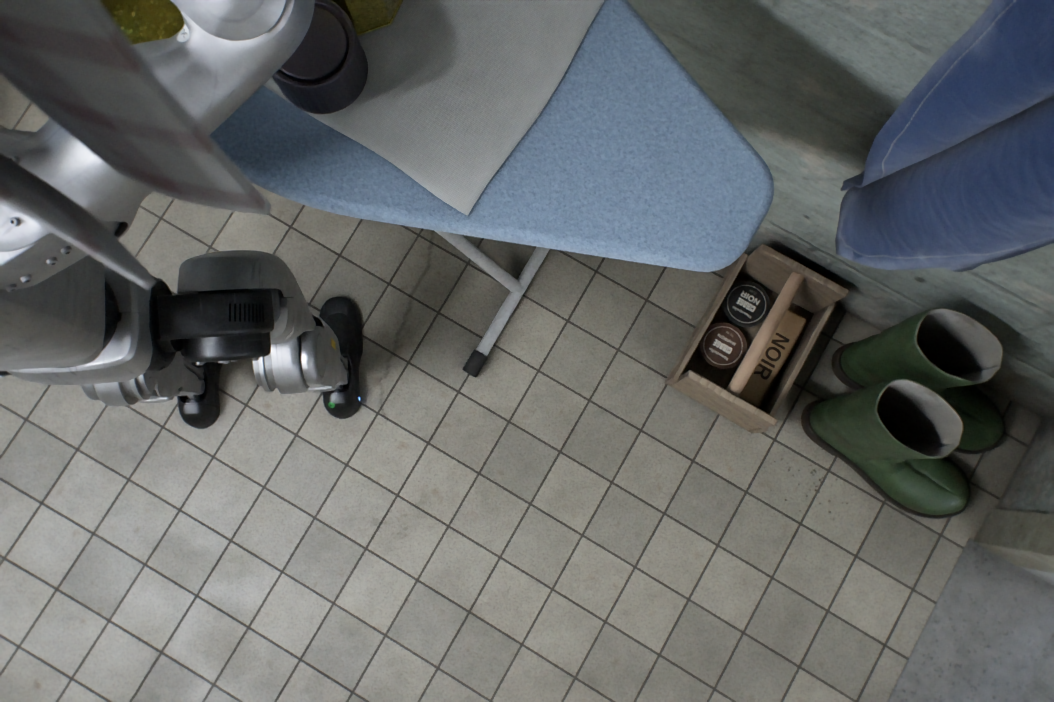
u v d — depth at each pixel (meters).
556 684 1.624
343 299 1.698
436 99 0.844
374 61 0.849
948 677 1.620
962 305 1.415
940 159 0.883
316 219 1.737
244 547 1.659
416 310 1.713
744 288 1.682
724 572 1.646
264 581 1.651
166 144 0.177
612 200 0.832
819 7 0.947
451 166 0.834
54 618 1.647
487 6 0.855
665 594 1.642
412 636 1.636
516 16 0.854
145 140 0.178
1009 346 1.461
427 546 1.656
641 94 0.845
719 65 1.150
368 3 0.806
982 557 1.645
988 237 0.844
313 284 1.721
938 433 1.396
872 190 1.046
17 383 1.701
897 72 0.977
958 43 0.751
